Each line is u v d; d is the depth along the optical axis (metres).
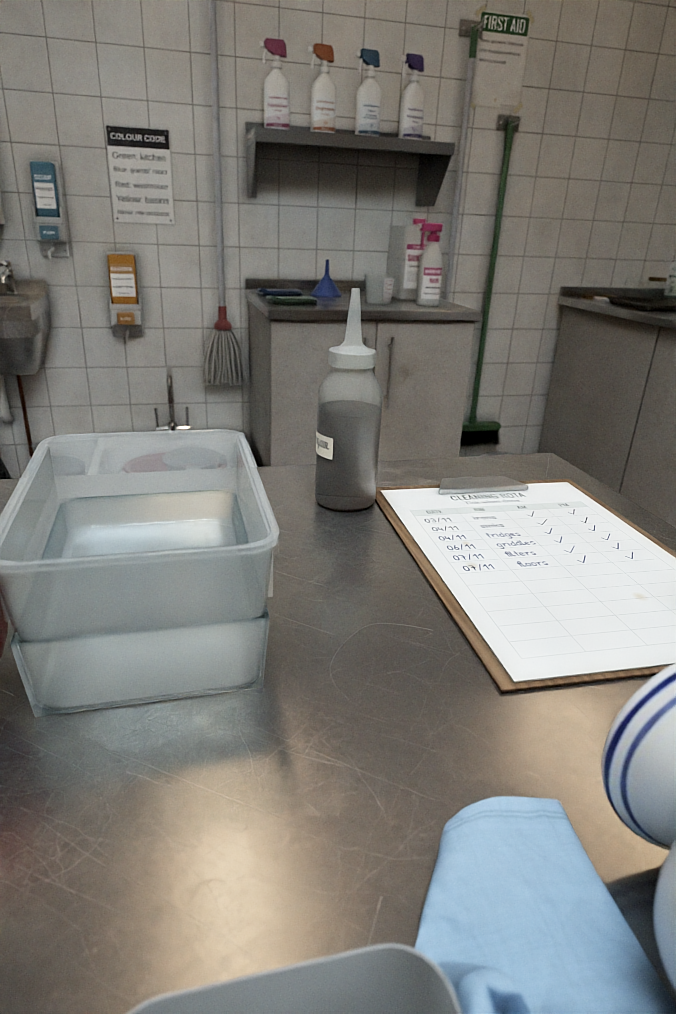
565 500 0.639
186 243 2.358
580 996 0.220
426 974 0.191
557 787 0.314
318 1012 0.196
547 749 0.337
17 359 2.137
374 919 0.251
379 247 2.529
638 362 2.332
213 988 0.182
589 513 0.611
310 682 0.378
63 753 0.321
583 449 2.681
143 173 2.230
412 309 2.078
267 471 0.692
